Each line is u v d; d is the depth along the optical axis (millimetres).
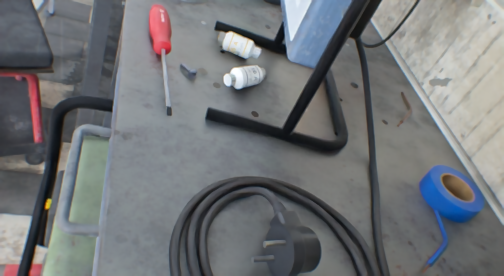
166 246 305
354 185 428
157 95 416
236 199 359
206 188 346
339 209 396
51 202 793
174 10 541
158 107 404
